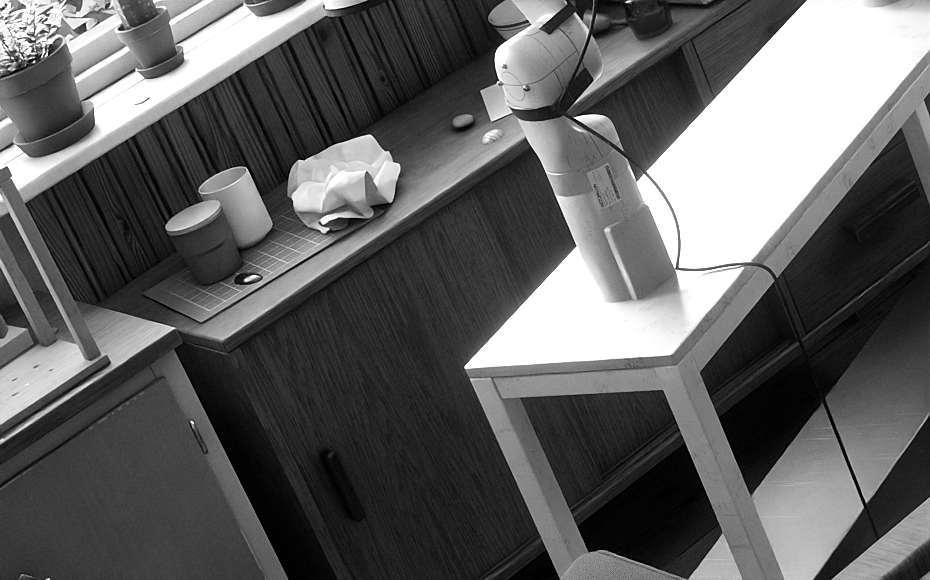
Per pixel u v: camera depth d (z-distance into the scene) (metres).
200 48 3.793
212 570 3.442
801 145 3.235
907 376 3.508
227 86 3.833
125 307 3.673
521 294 3.705
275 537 3.657
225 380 3.479
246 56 3.701
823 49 3.494
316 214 3.635
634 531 4.112
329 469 3.523
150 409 3.365
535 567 4.136
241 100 3.852
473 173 3.599
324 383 3.521
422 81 4.018
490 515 3.695
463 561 3.678
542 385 3.002
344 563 3.558
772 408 4.289
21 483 3.278
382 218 3.578
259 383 3.466
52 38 3.655
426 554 3.642
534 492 3.104
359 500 3.572
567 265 3.195
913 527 2.681
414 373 3.598
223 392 3.509
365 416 3.562
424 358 3.604
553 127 2.944
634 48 3.782
